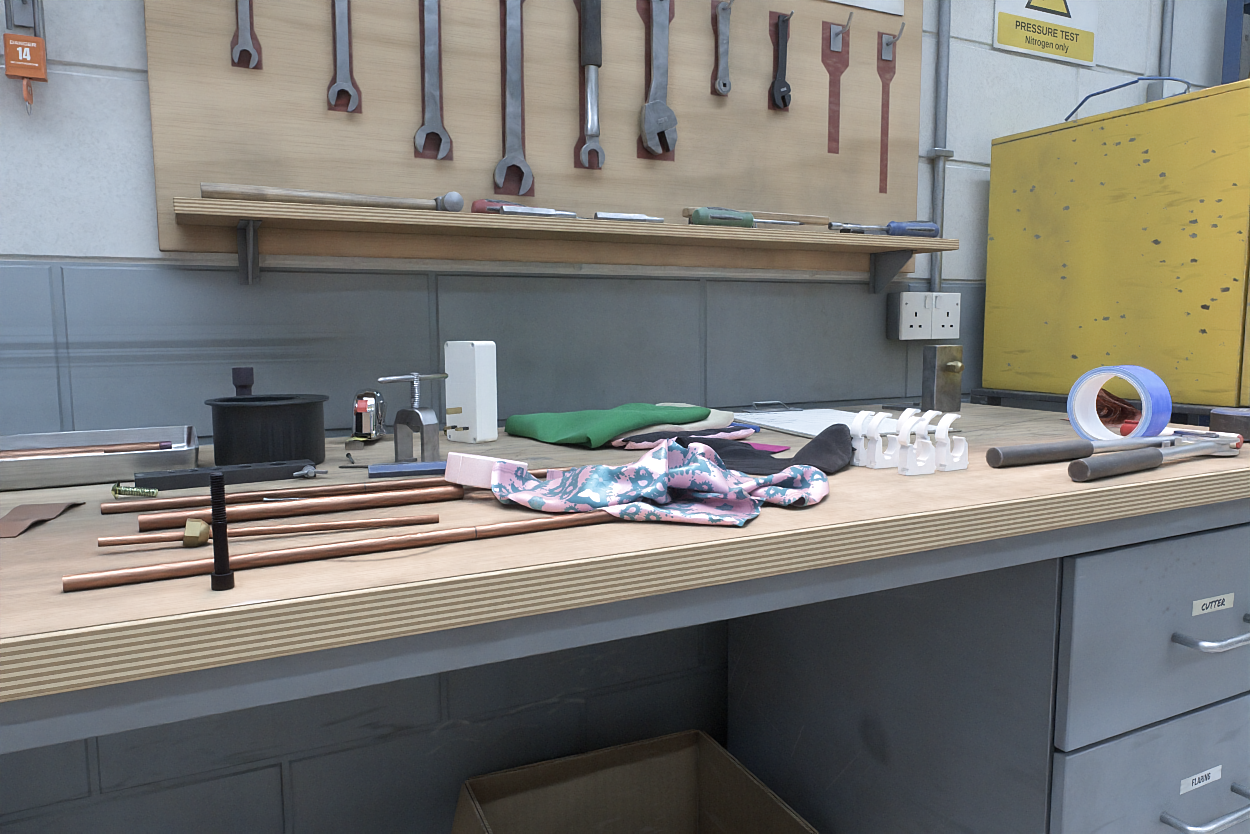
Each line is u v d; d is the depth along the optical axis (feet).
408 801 4.193
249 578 1.659
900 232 4.753
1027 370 5.188
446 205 3.578
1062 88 5.764
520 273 4.206
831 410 4.647
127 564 1.761
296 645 1.542
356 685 1.711
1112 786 2.877
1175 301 4.386
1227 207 4.144
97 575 1.595
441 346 4.054
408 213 3.481
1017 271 5.214
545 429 3.563
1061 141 4.908
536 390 4.288
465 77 3.923
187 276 3.556
